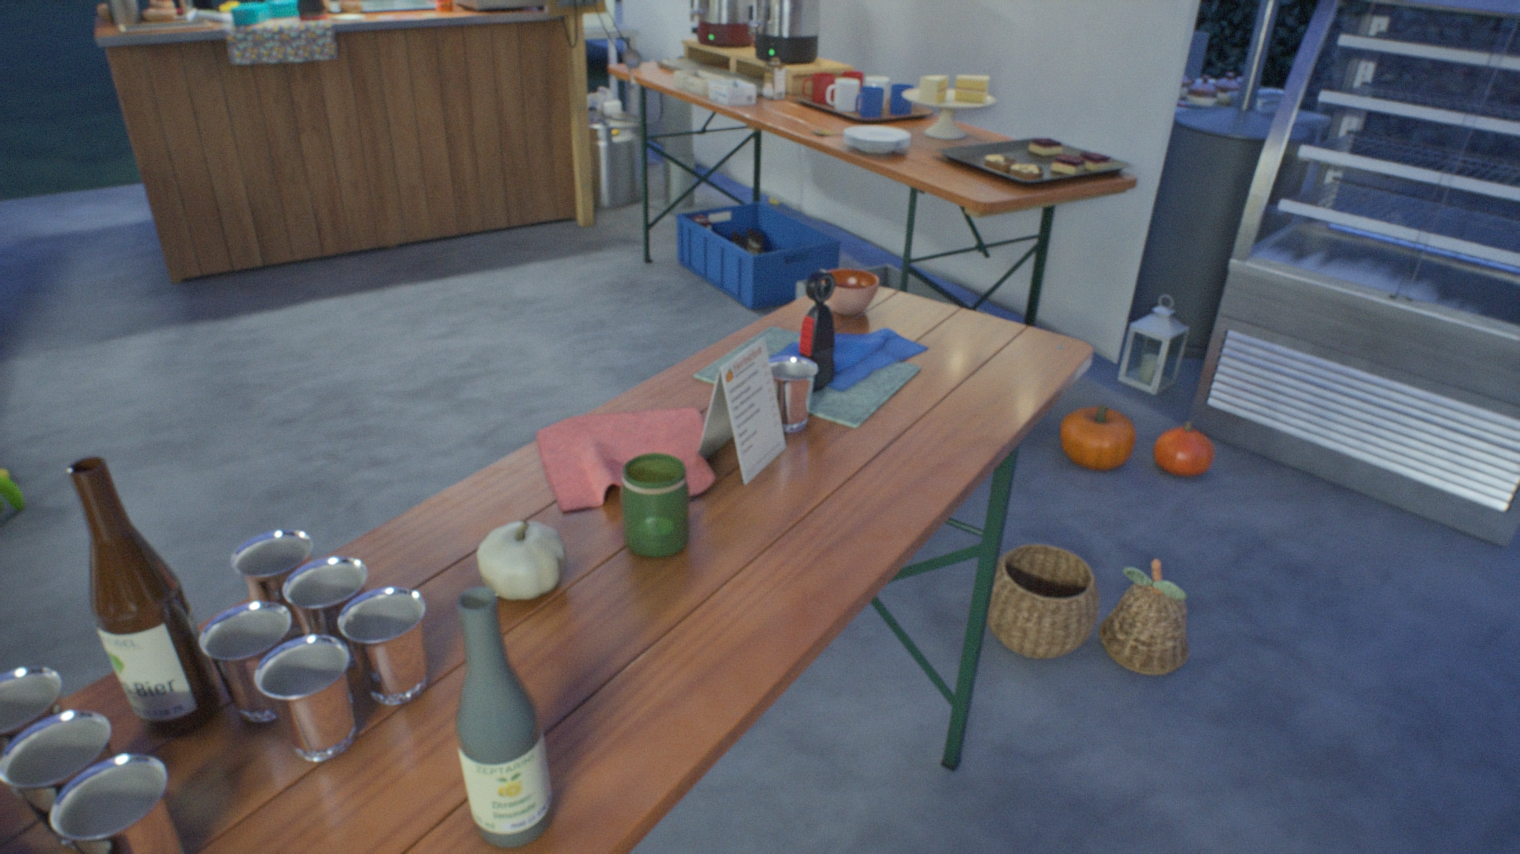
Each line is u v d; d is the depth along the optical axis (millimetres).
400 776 767
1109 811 1677
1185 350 3393
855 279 1676
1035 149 2734
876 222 3957
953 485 1181
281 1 3599
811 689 1923
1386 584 2271
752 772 1734
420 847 710
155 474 2515
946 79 2803
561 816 741
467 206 4207
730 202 4858
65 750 705
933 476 1197
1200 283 3279
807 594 990
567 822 736
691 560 1033
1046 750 1798
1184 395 3128
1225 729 1852
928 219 3687
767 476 1185
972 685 1654
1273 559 2349
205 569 2176
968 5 3230
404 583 981
